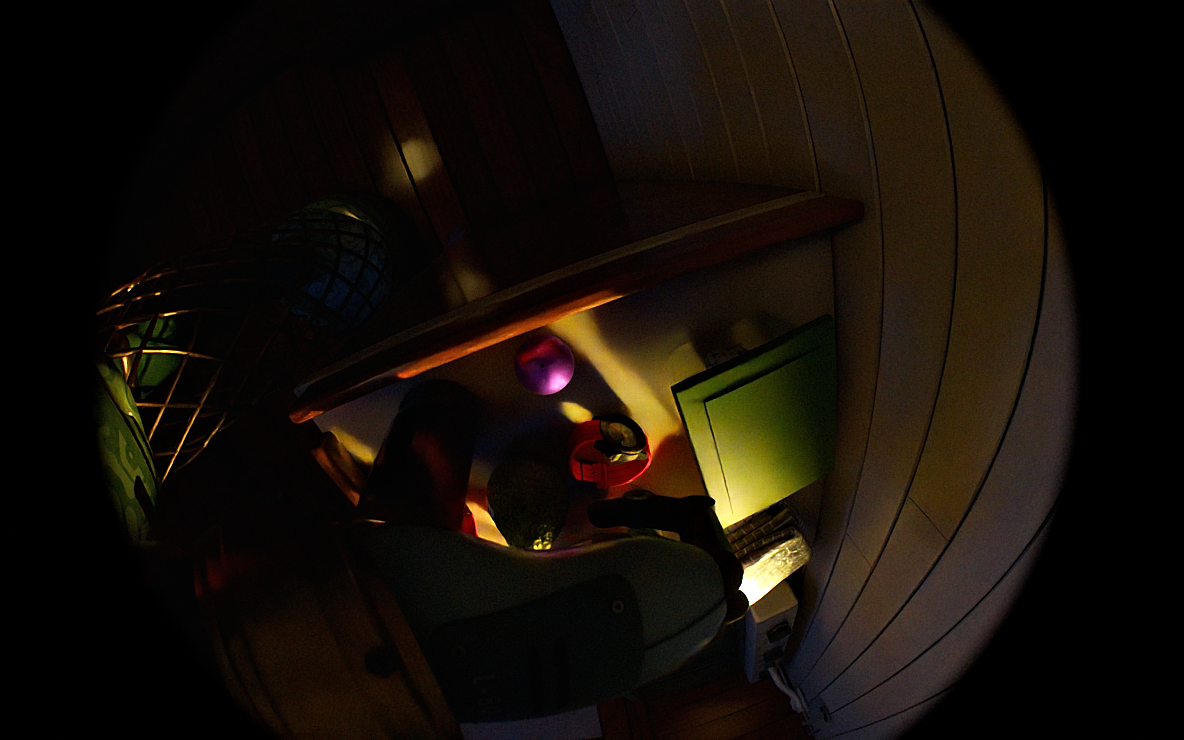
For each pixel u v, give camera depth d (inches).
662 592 2.78
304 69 28.42
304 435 49.47
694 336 11.87
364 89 31.63
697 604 2.88
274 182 33.85
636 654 2.43
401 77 31.95
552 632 2.24
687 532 4.33
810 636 23.02
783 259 11.09
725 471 10.73
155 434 30.52
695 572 3.05
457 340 9.00
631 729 32.26
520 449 12.89
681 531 4.59
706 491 11.14
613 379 12.15
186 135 22.54
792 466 11.23
